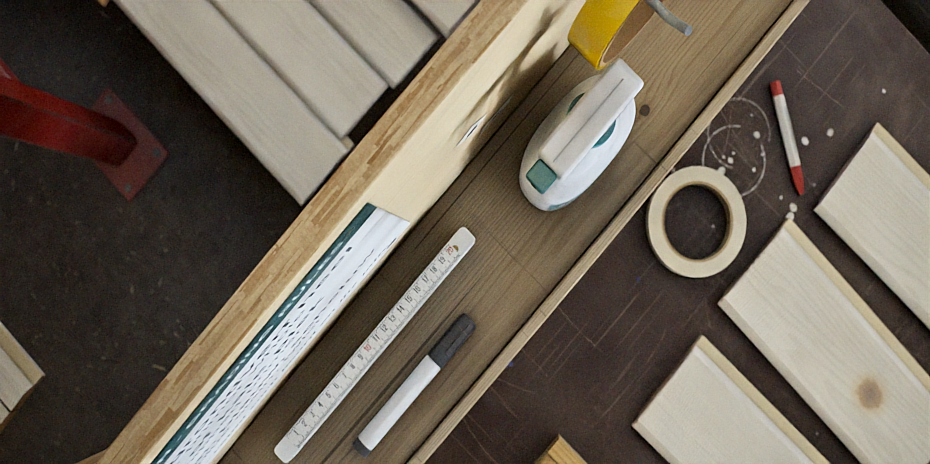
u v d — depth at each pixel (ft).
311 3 6.095
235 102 6.037
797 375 4.216
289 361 2.904
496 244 3.261
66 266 7.261
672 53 3.281
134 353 7.239
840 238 4.310
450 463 4.280
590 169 2.835
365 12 6.053
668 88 3.277
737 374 4.256
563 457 4.190
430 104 1.958
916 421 4.208
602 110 2.394
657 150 3.271
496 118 3.015
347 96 6.037
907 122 4.327
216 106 6.038
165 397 1.940
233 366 2.065
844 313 4.224
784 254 4.233
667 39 3.283
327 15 6.067
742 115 4.328
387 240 2.840
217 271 7.259
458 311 3.254
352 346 3.251
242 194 7.277
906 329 4.297
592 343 4.297
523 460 4.281
